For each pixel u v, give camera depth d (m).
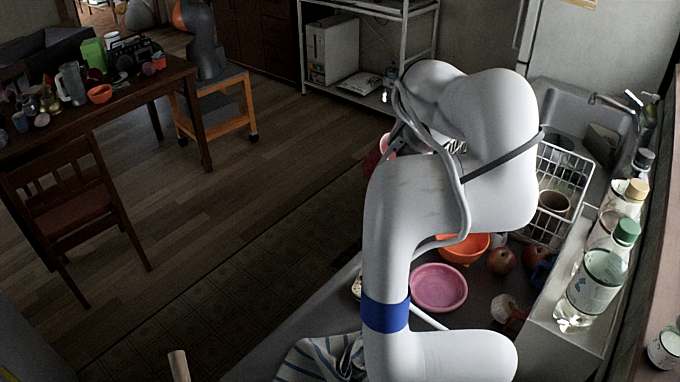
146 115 3.042
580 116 1.615
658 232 0.710
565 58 1.669
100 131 2.867
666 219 0.597
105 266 1.858
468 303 0.810
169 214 2.164
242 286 1.806
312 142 2.722
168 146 2.689
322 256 1.957
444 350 0.416
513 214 0.375
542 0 1.610
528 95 0.365
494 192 0.368
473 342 0.423
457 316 0.787
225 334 1.610
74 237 1.496
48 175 2.435
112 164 2.529
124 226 1.654
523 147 0.362
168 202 2.241
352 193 2.320
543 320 0.585
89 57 1.902
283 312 1.706
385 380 0.402
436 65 0.485
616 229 0.456
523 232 0.962
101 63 1.951
